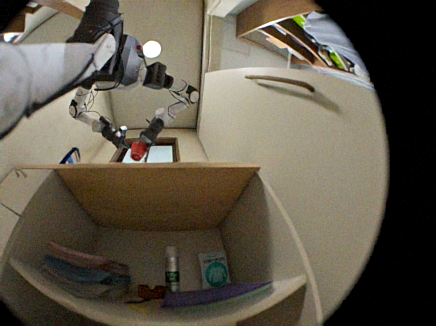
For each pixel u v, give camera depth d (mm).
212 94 956
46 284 90
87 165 337
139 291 282
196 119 1794
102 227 620
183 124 1860
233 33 910
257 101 416
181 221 554
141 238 595
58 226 307
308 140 205
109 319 79
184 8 718
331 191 130
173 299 180
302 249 137
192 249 552
